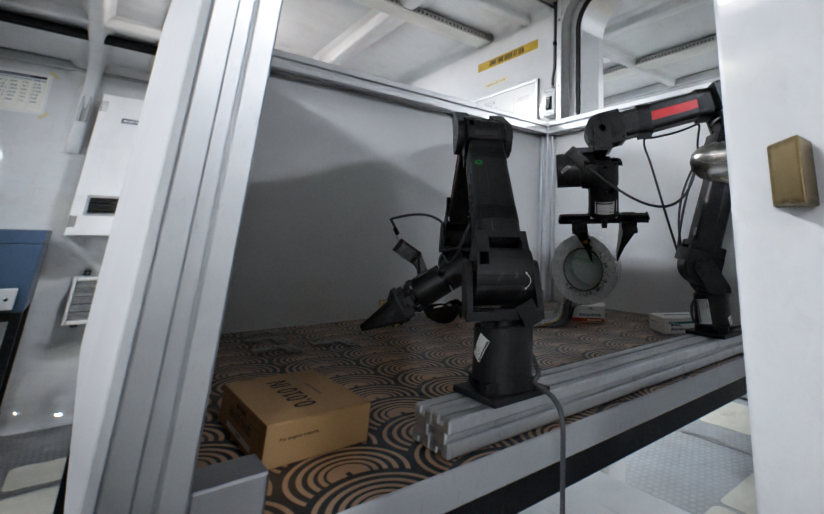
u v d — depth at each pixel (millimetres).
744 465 2044
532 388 442
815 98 175
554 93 1770
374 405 496
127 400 242
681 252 802
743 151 191
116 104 2579
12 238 2071
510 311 456
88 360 450
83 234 2401
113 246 552
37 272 2230
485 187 580
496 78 2134
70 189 2593
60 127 2607
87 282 2547
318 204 1008
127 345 245
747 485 1870
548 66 1882
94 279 2486
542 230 1448
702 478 1924
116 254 457
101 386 271
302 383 463
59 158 2584
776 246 175
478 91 2223
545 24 1949
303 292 958
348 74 1067
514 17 1962
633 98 3164
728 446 2230
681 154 1180
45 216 2509
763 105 189
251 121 304
